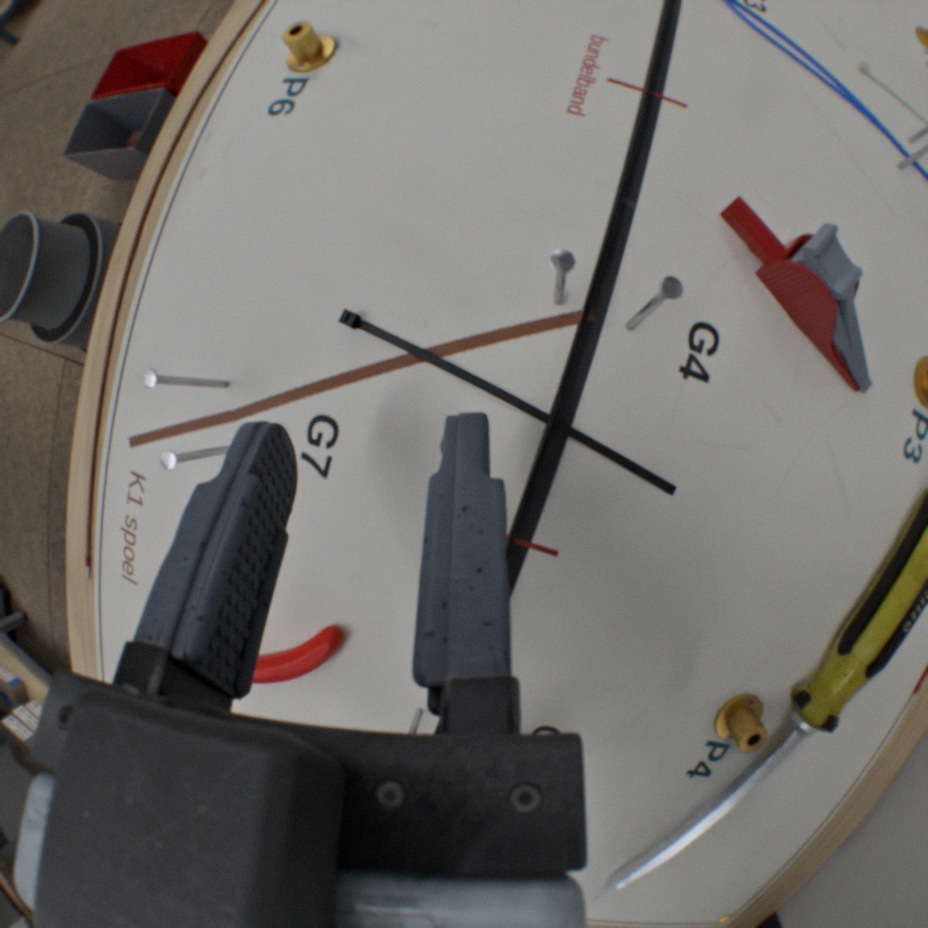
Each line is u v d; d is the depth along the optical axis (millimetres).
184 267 180
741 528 166
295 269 174
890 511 155
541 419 169
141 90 791
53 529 1257
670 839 175
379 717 196
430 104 158
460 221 164
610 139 152
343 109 162
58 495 1232
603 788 189
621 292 161
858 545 159
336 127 164
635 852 193
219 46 162
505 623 79
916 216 132
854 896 142
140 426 193
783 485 161
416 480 179
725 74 138
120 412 194
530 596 180
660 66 142
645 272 158
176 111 170
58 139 1072
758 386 158
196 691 83
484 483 101
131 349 189
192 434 189
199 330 183
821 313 129
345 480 183
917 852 120
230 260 177
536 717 187
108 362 192
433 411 175
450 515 96
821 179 140
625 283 160
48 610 1321
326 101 162
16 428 1234
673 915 199
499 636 77
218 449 169
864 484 156
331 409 180
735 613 170
